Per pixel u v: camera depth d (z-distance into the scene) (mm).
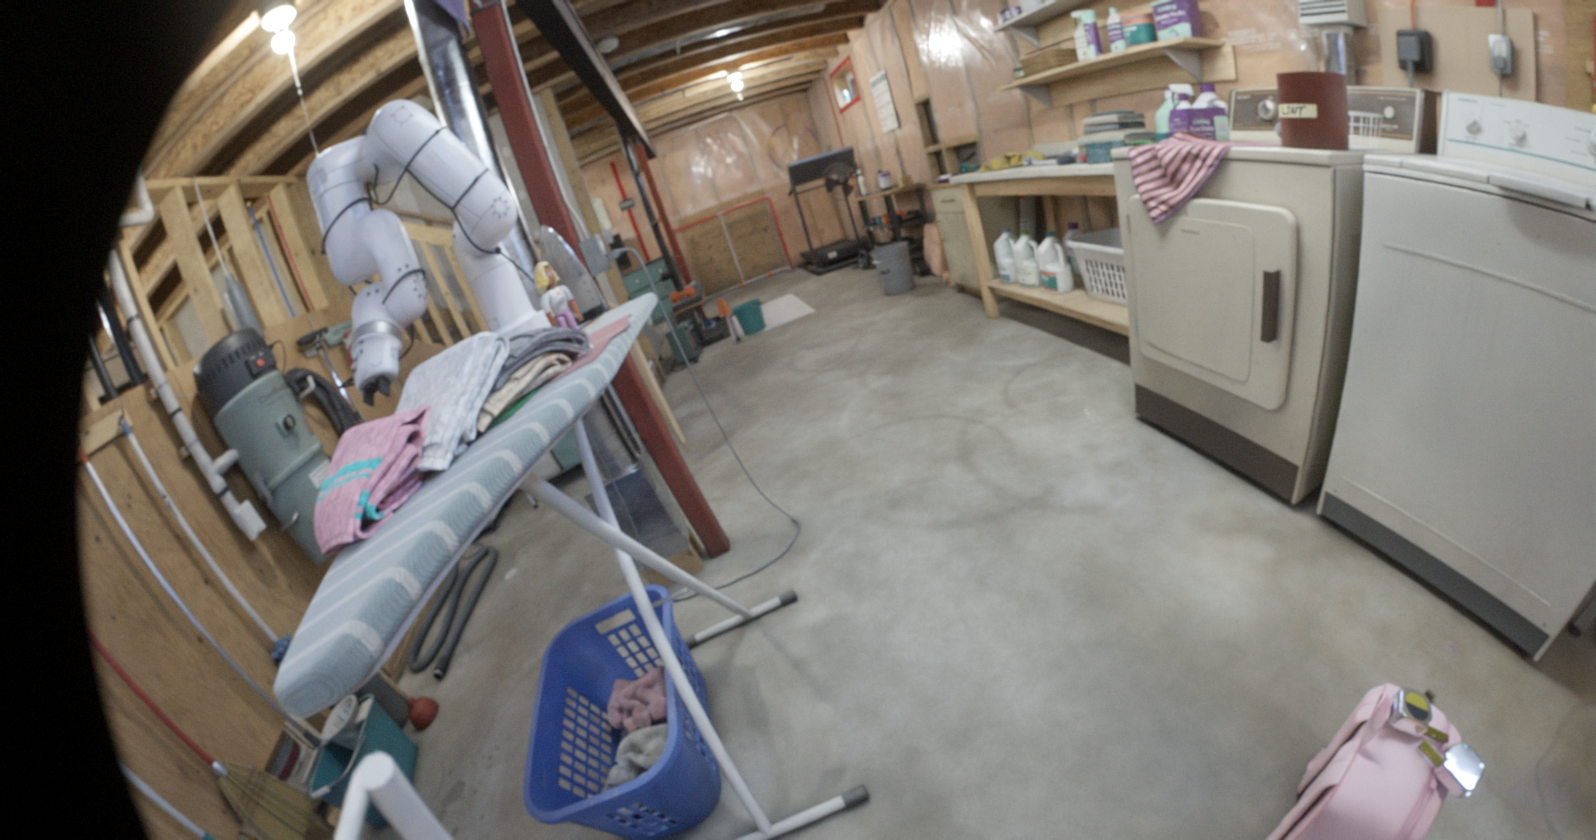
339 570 250
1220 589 1119
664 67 3200
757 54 3787
